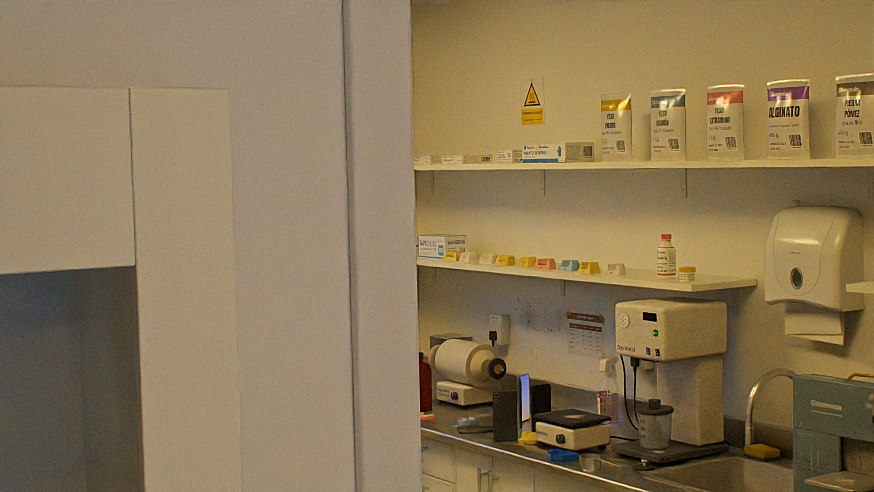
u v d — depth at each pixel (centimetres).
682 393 409.2
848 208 378.7
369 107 100.1
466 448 437.8
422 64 557.8
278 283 97.9
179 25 93.0
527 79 499.4
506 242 516.4
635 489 370.5
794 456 350.2
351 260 100.7
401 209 102.0
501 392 432.6
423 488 463.1
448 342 505.3
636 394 459.6
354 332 100.9
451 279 548.9
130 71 91.2
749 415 373.7
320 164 99.4
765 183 406.3
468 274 538.6
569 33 478.4
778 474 390.3
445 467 454.9
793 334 393.8
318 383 100.1
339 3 99.7
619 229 462.1
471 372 490.2
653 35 442.9
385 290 101.5
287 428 98.8
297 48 98.0
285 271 98.2
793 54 394.6
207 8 94.0
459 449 447.3
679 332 395.9
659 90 420.1
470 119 531.6
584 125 474.4
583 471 390.9
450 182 545.6
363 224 100.3
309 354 99.6
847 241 373.6
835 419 338.4
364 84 99.8
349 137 99.9
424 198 562.2
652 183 447.2
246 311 96.6
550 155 455.4
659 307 395.2
